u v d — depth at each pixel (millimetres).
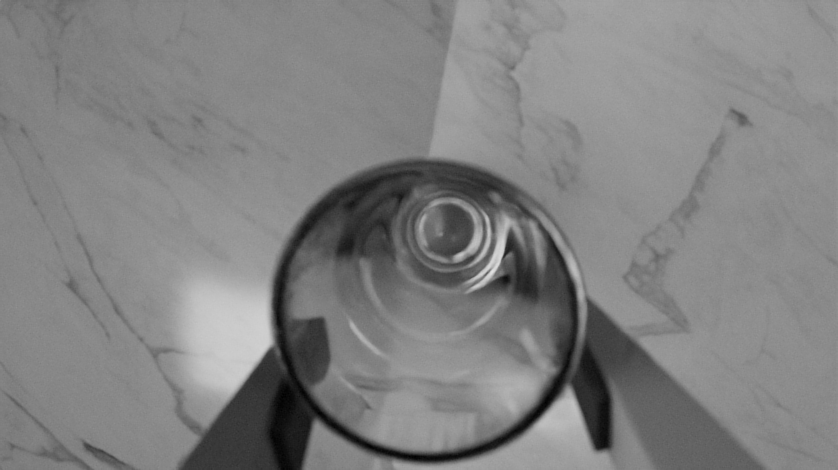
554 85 154
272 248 162
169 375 168
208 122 160
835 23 148
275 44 157
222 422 73
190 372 167
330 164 159
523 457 165
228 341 165
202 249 163
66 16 159
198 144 160
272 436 72
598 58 153
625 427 66
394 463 167
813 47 149
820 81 150
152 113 160
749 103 152
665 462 56
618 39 152
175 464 171
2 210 166
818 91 150
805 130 152
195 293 165
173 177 162
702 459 55
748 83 151
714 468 54
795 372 158
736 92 152
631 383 71
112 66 160
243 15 156
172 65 159
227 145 160
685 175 155
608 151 155
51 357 170
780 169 153
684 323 159
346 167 159
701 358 159
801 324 157
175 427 169
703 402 161
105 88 160
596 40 153
